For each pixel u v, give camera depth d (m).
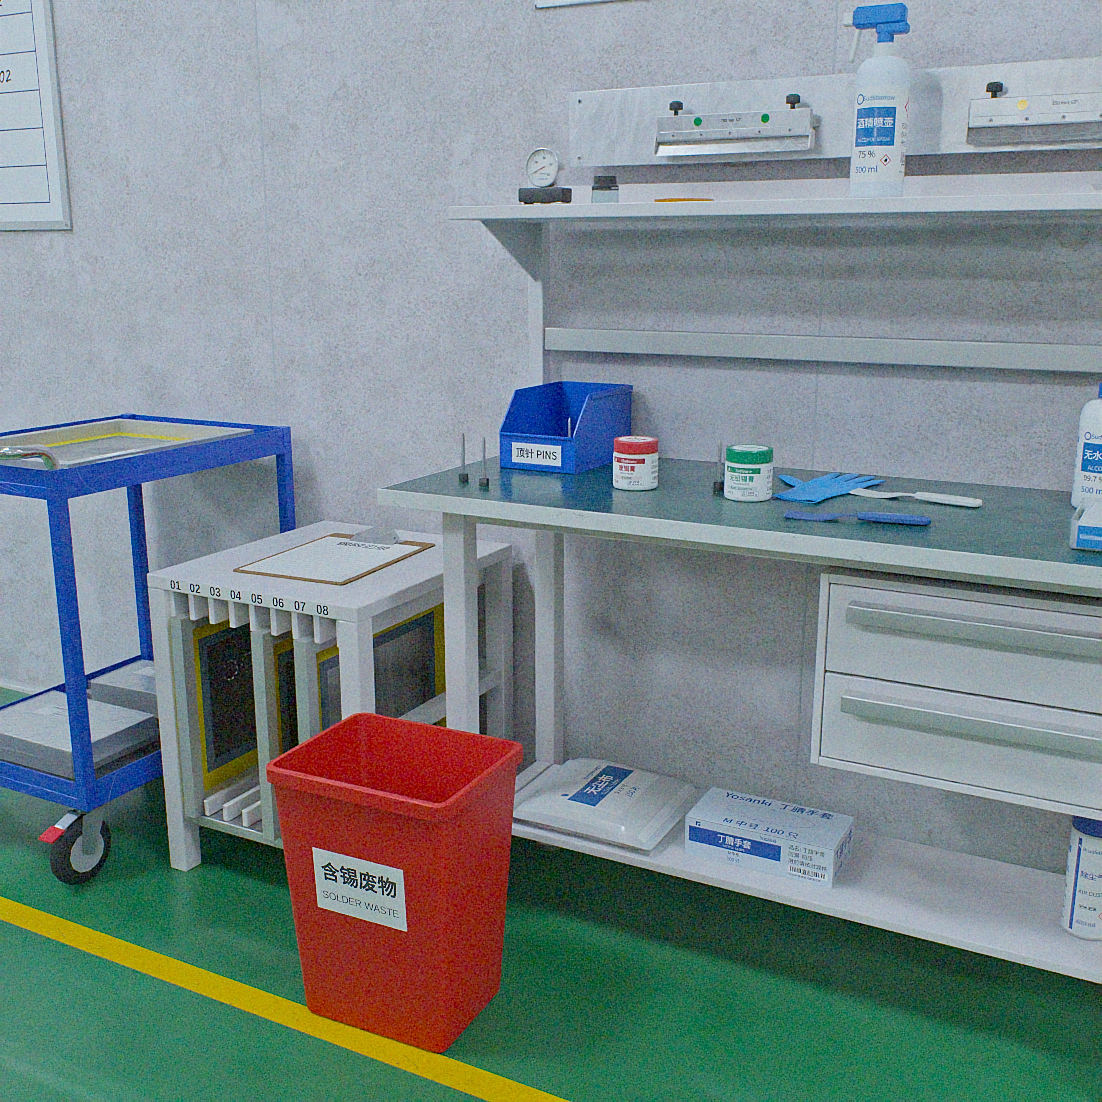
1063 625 1.474
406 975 1.677
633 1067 1.670
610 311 2.128
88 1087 1.629
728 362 2.046
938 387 1.894
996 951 1.639
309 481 2.531
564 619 2.308
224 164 2.460
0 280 2.843
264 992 1.839
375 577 2.056
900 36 1.812
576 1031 1.748
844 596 1.596
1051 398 1.820
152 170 2.553
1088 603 1.464
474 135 2.181
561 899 2.106
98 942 1.972
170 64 2.471
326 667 2.029
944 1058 1.690
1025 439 1.850
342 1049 1.708
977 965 1.911
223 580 2.036
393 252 2.314
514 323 2.223
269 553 2.221
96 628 2.943
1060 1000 1.822
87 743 2.079
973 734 1.528
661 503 1.722
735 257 2.002
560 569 2.165
